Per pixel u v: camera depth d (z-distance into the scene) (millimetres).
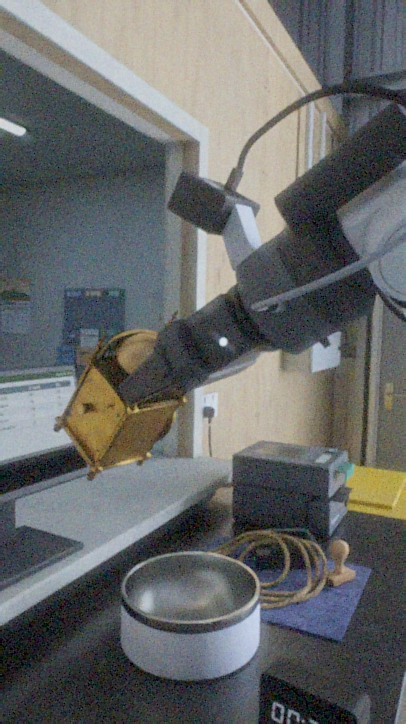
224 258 1691
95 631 815
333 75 2828
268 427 2152
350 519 1310
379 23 2947
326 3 3047
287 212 360
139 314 3466
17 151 3195
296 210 358
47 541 916
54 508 1116
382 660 759
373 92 334
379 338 2968
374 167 333
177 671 702
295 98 2230
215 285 1643
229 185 433
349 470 1224
